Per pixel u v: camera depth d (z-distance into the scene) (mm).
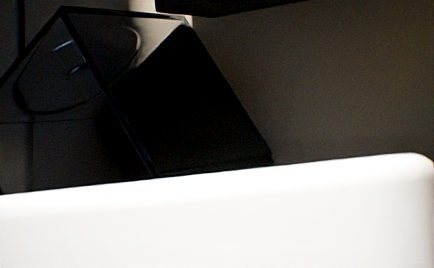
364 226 82
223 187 86
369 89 315
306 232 83
